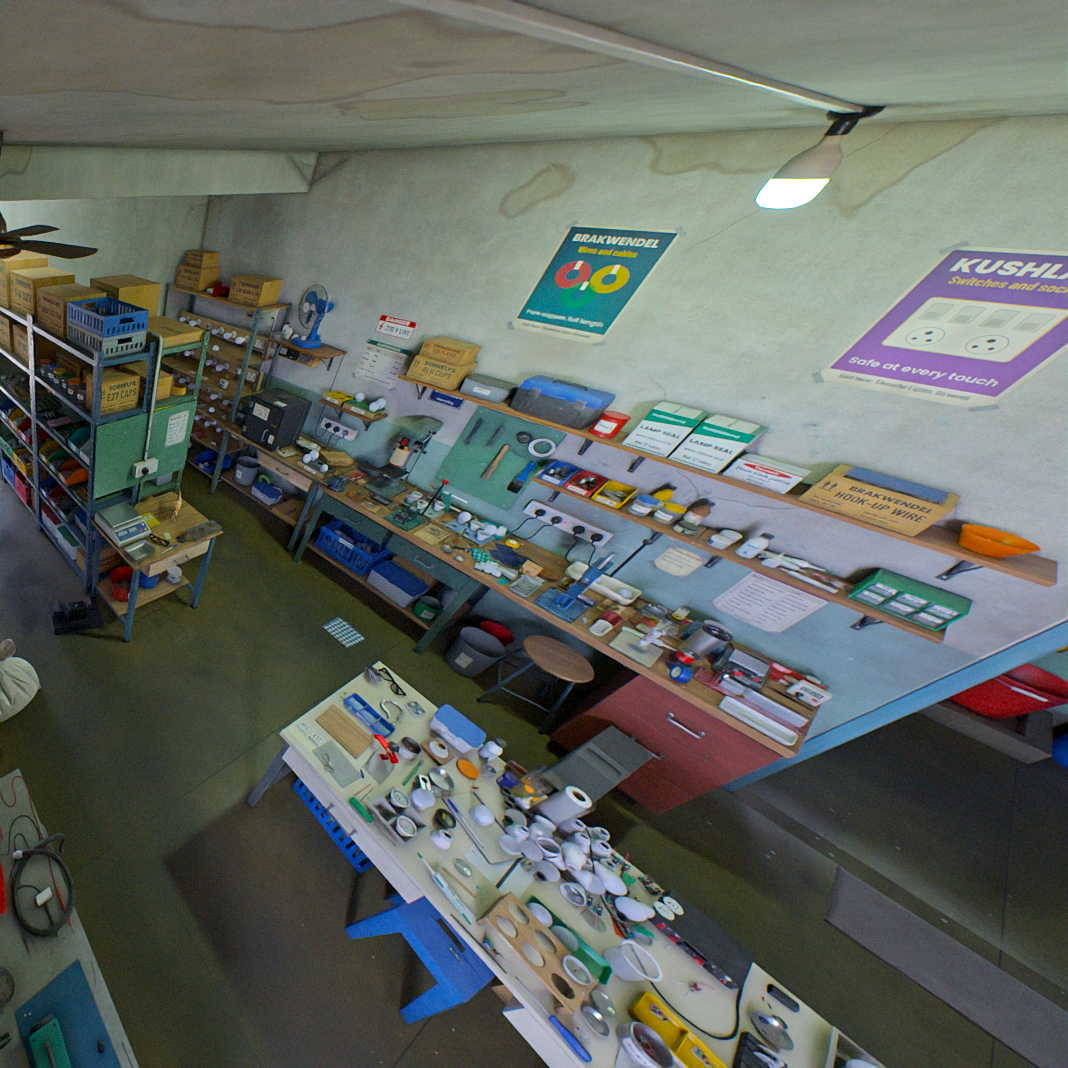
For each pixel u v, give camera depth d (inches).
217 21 19.01
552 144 89.28
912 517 64.13
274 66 26.95
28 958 53.13
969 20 19.66
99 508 120.12
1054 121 54.07
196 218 167.33
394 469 123.77
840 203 66.37
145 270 168.58
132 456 113.20
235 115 48.73
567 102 41.60
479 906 56.64
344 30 20.33
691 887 80.06
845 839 85.66
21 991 50.98
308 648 121.00
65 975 51.90
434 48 23.36
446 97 38.35
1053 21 19.88
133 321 94.22
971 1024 67.02
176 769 96.54
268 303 147.56
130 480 117.83
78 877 81.77
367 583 129.95
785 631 80.73
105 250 156.59
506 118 53.32
